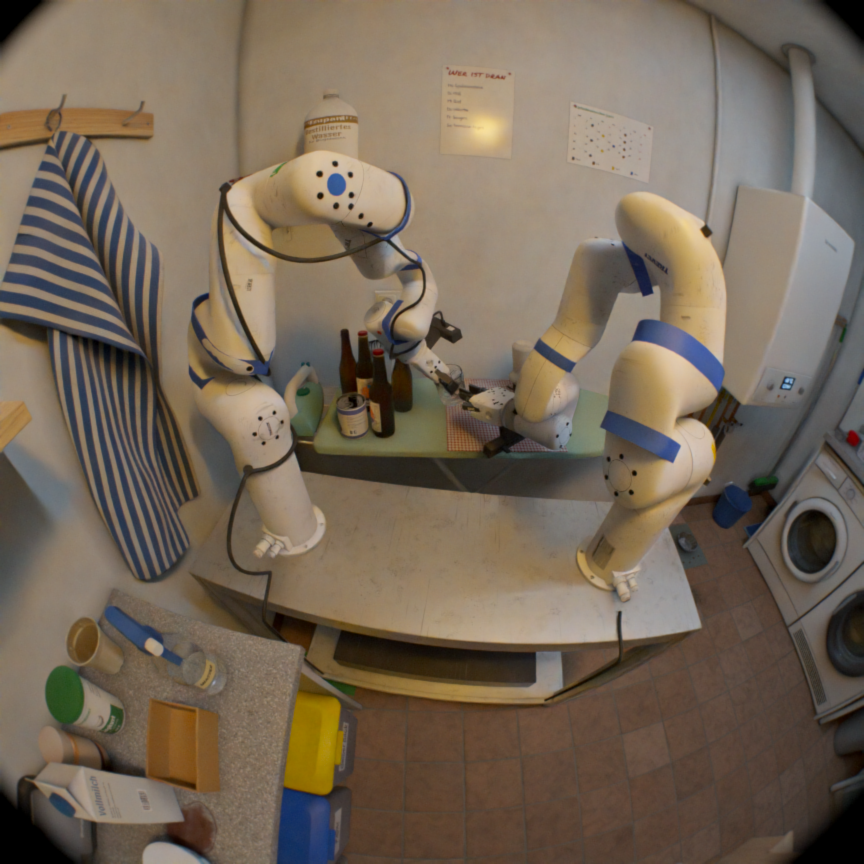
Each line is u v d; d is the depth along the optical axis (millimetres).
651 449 288
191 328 365
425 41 550
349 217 324
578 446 844
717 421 1331
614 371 334
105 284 332
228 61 479
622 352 323
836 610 574
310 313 1070
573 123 689
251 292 322
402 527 595
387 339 680
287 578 490
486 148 761
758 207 631
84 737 152
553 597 476
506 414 692
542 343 511
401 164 795
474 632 433
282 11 425
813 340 682
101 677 261
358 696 959
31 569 227
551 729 838
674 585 465
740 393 872
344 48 551
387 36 535
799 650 734
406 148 765
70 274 275
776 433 1385
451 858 424
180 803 148
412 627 438
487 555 548
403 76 624
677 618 411
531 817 546
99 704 190
